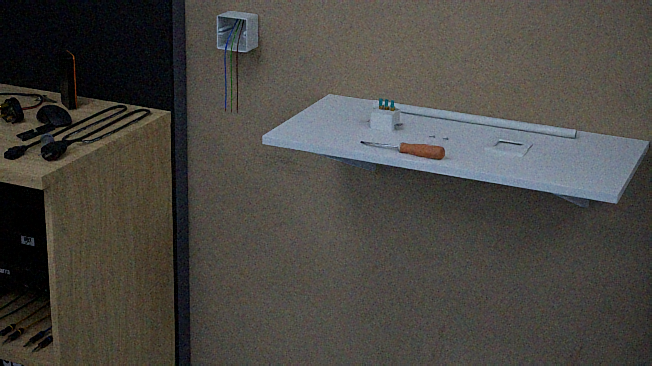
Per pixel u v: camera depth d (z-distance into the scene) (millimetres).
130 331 2924
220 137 2985
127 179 2792
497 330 2841
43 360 2721
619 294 2687
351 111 2691
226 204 3042
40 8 2986
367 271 2935
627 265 2657
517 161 2400
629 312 2691
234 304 3133
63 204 2565
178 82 2935
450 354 2915
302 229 2973
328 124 2596
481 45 2631
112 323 2838
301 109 2866
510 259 2768
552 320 2775
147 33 2881
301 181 2930
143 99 2947
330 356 3061
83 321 2718
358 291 2964
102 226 2725
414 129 2579
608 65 2532
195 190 3067
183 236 3093
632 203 2607
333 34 2768
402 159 2396
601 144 2516
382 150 2442
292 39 2816
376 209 2870
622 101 2544
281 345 3113
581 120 2594
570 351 2781
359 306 2977
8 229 3017
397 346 2969
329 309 3017
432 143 2493
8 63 3082
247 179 2992
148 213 2909
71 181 2579
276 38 2832
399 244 2875
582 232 2675
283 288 3053
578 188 2266
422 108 2666
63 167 2539
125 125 2790
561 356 2795
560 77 2582
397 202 2841
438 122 2631
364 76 2770
